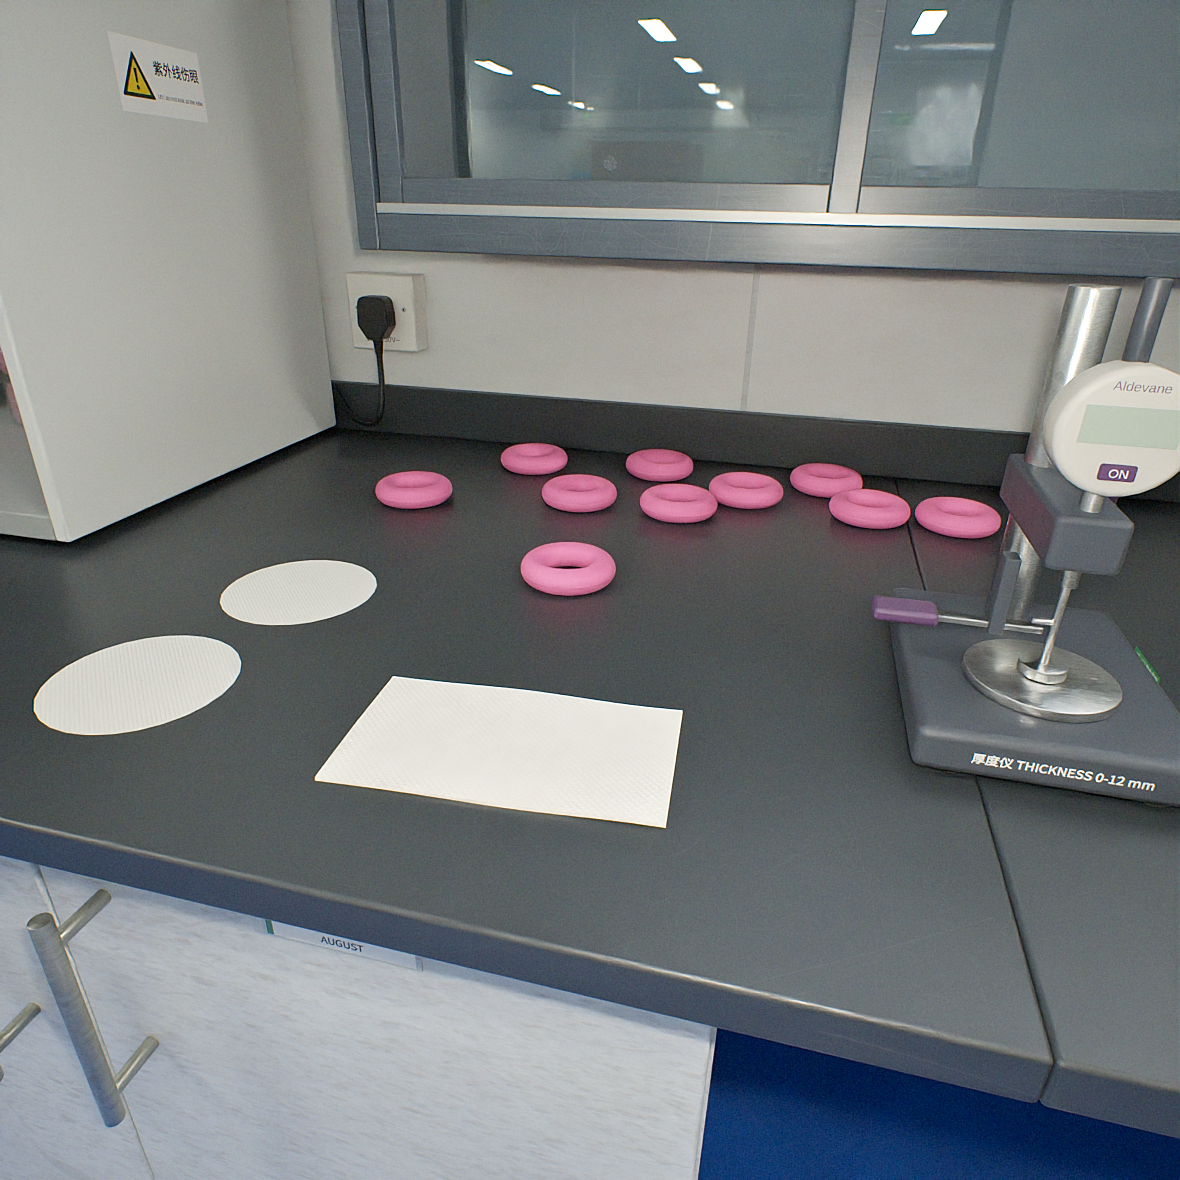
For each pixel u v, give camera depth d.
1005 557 0.425
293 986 0.456
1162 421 0.366
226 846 0.369
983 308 0.825
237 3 0.772
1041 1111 1.111
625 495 0.829
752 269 0.863
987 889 0.355
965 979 0.313
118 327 0.685
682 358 0.920
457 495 0.818
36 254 0.605
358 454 0.944
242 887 0.356
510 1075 0.440
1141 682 0.454
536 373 0.970
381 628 0.560
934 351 0.853
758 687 0.501
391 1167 0.511
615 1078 0.418
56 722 0.452
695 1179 0.471
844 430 0.892
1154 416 0.366
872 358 0.870
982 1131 1.085
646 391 0.946
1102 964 0.320
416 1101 0.473
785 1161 1.046
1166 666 0.534
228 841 0.372
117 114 0.658
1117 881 0.360
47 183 0.606
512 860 0.365
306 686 0.491
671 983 0.314
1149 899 0.351
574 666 0.519
